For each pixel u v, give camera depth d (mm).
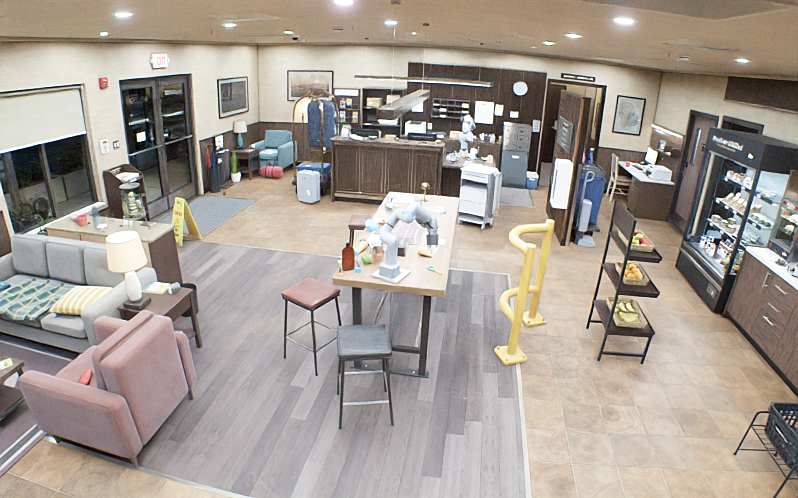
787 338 3483
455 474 2691
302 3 2556
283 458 2719
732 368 3717
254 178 8950
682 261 5566
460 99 8981
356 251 3534
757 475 2586
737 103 5512
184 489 2395
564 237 6327
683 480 2592
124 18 2908
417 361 3802
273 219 6796
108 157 5356
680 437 2955
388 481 2618
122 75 5379
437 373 3664
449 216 4503
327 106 8025
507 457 2831
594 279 5404
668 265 5896
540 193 8898
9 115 3904
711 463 2710
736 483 2538
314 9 2889
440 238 3955
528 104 8820
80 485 2295
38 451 2464
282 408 3154
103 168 5290
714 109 6146
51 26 3068
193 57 6922
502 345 4067
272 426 2975
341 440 2915
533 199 8472
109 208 5479
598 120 8758
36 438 2550
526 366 3779
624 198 9017
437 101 9052
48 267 3730
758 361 3810
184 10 2674
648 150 8556
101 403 2227
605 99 8557
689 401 3319
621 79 8356
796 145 4173
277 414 3091
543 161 11759
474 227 6888
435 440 2965
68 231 3880
